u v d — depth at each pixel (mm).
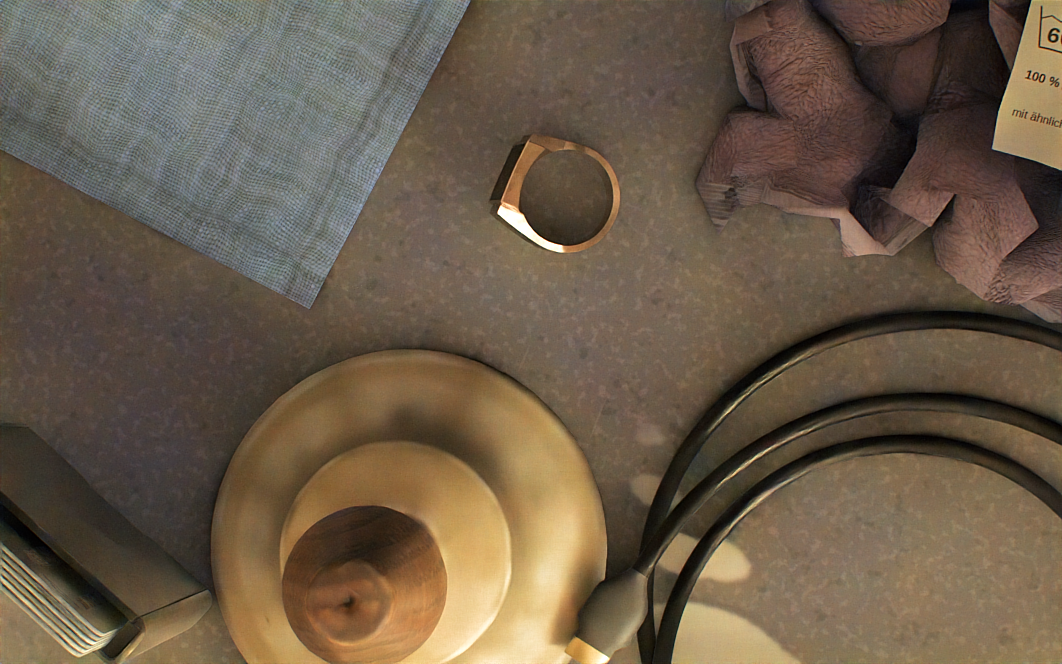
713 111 522
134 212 521
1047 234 508
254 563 502
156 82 522
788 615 518
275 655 508
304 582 366
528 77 523
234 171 521
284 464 502
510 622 489
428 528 456
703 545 513
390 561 367
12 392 521
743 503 514
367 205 522
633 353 520
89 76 523
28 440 504
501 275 521
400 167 523
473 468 470
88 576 432
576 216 522
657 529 509
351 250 522
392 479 462
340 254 522
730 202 519
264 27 523
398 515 387
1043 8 487
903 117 518
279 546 468
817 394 520
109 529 491
